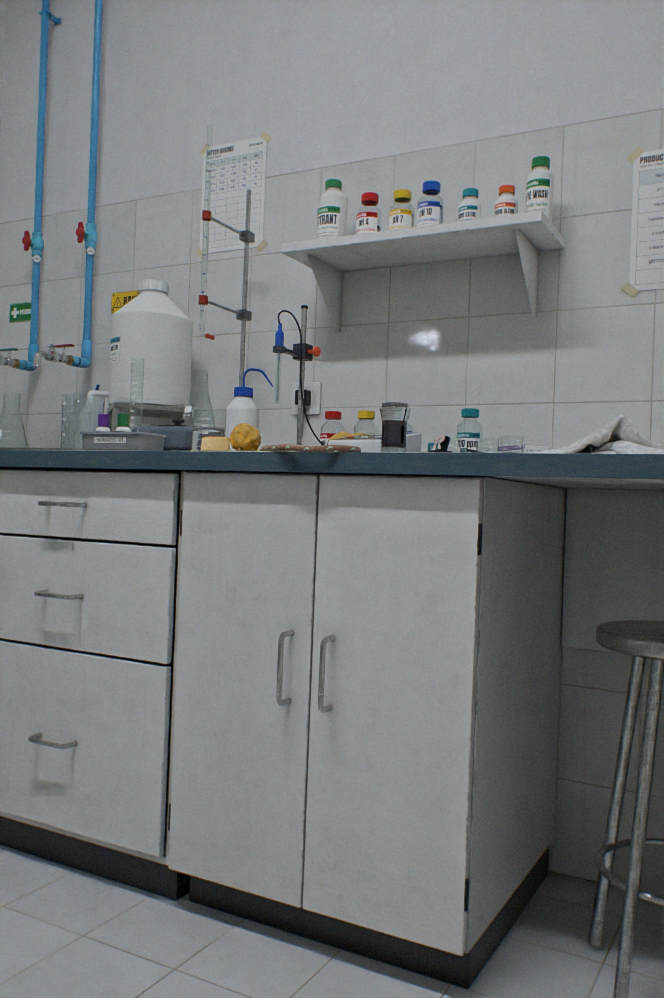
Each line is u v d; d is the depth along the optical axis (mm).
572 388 1883
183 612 1624
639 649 1330
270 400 2255
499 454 1314
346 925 1512
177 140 2426
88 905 1642
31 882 1730
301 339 1786
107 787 1702
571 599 1841
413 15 2088
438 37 2056
